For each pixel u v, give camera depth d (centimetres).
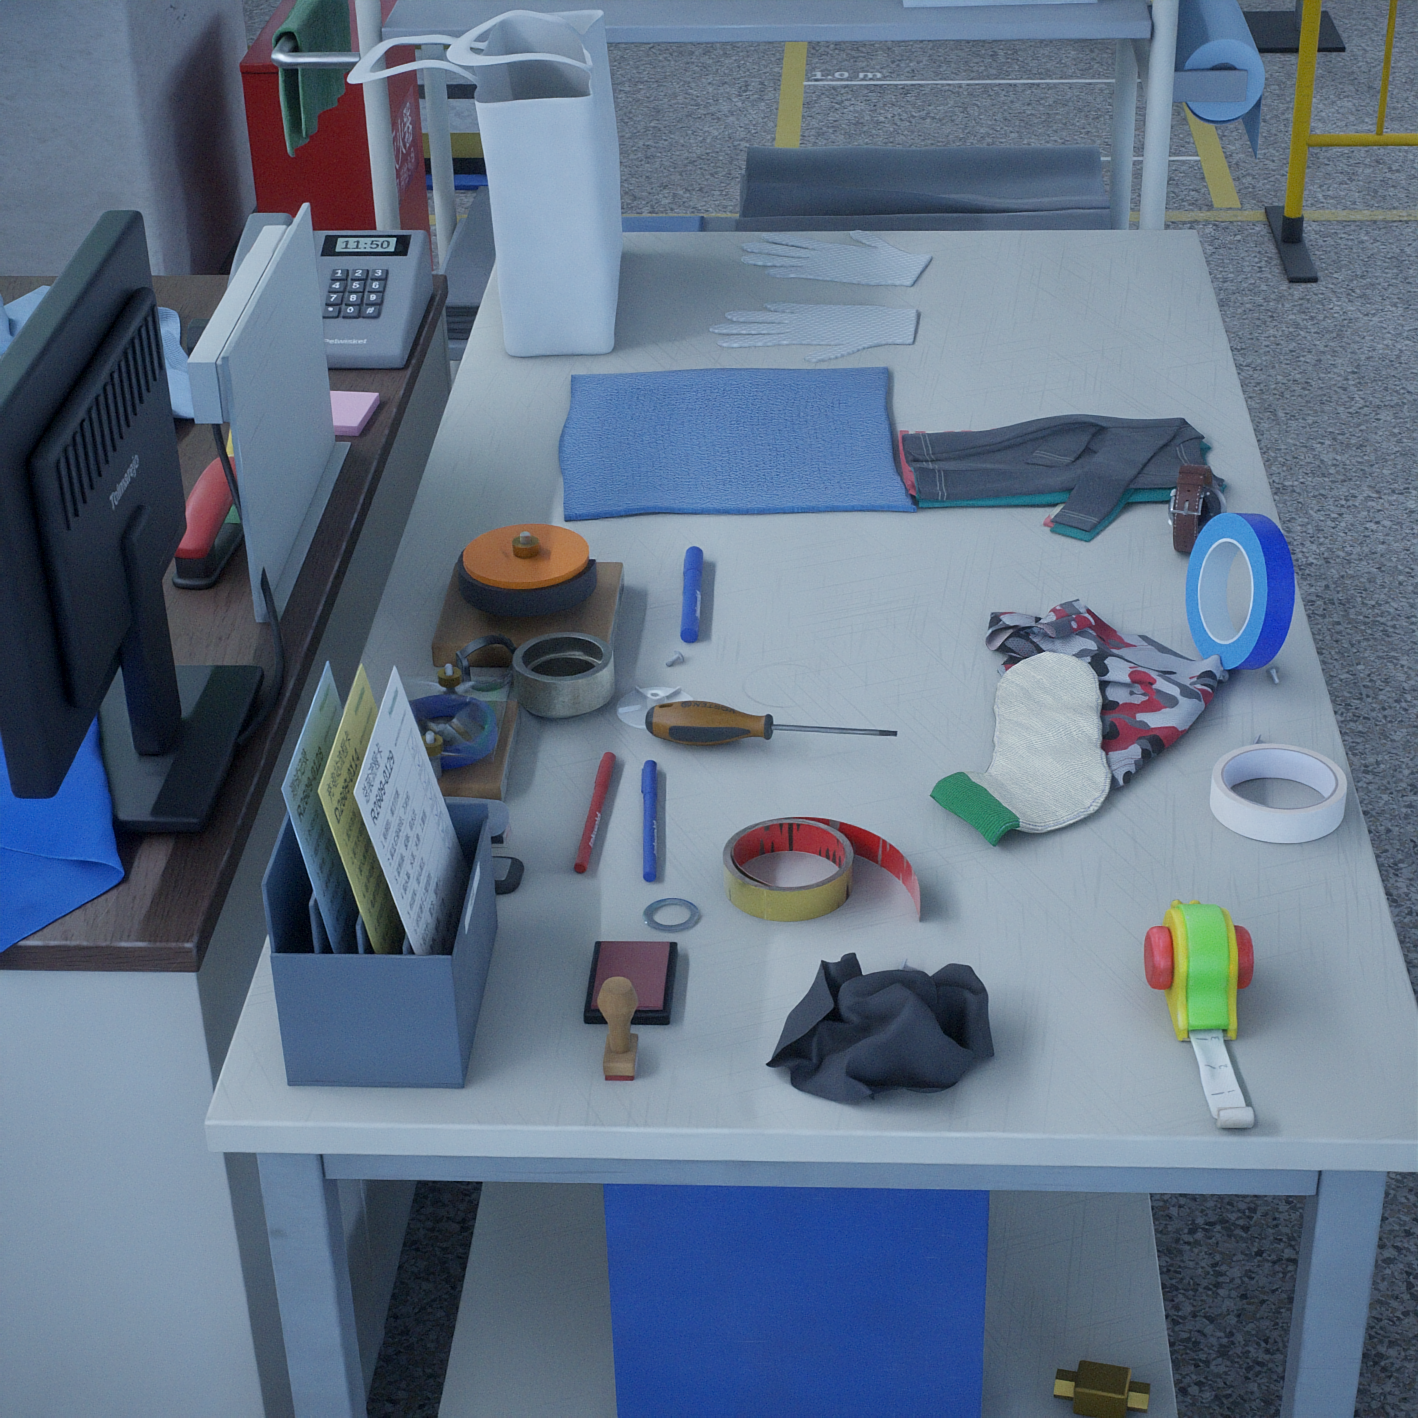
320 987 158.9
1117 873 180.5
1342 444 412.4
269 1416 202.7
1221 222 496.1
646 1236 197.8
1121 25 288.8
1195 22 307.5
